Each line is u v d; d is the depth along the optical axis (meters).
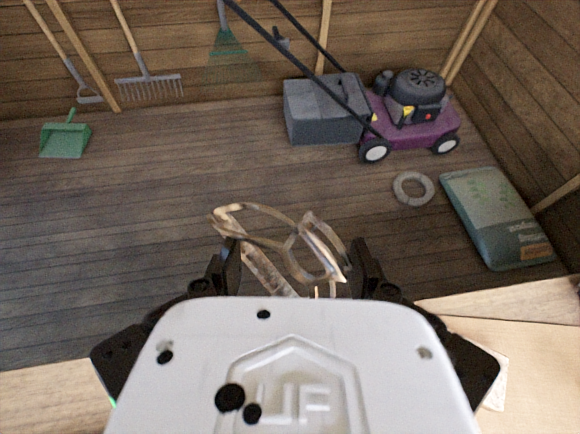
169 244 1.392
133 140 1.706
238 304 0.110
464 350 0.119
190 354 0.091
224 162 1.642
